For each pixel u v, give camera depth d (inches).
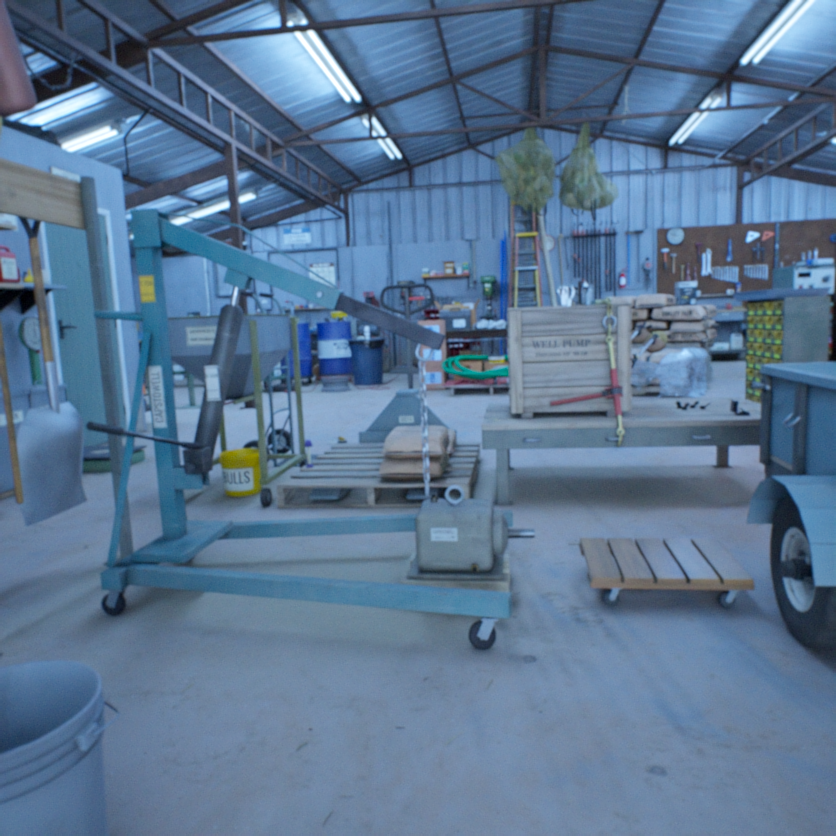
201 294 542.79
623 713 63.90
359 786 55.37
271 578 84.39
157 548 94.26
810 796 52.08
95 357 230.93
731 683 68.22
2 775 37.73
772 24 278.36
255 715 66.16
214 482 168.06
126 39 242.40
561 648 76.87
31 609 94.31
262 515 136.64
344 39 289.72
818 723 61.11
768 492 81.87
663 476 154.71
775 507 83.61
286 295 532.92
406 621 85.50
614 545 96.99
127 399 248.26
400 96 362.05
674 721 62.32
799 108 374.34
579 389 138.09
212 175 382.52
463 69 362.63
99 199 234.27
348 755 59.41
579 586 94.18
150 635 84.63
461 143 501.43
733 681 68.57
